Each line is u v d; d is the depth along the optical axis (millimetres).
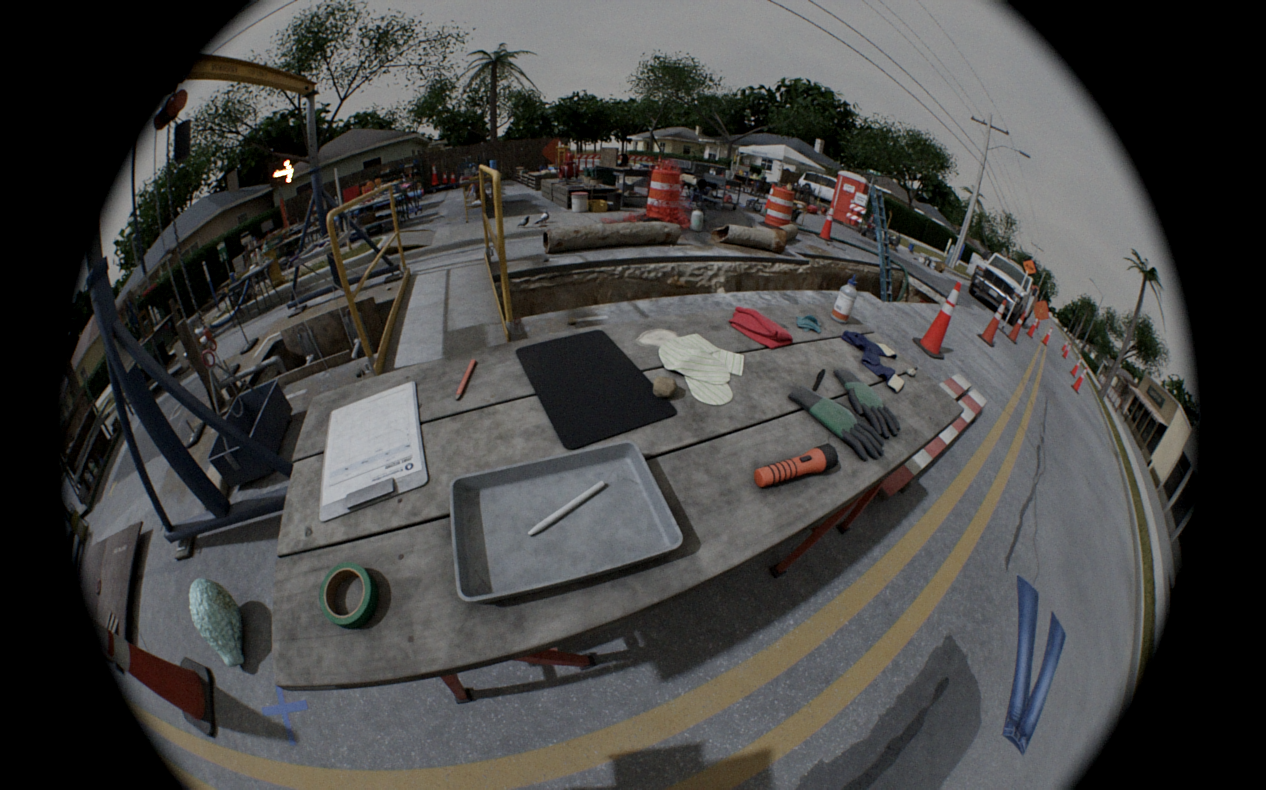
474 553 445
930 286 6098
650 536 489
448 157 9984
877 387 829
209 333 883
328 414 615
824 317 1124
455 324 2351
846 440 643
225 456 1030
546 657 704
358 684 288
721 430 660
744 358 852
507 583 420
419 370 739
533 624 389
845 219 10364
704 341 882
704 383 755
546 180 6989
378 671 303
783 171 11733
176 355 1900
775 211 6171
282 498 1071
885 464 621
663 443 626
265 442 1272
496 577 424
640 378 750
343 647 310
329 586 350
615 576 446
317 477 497
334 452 537
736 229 4509
